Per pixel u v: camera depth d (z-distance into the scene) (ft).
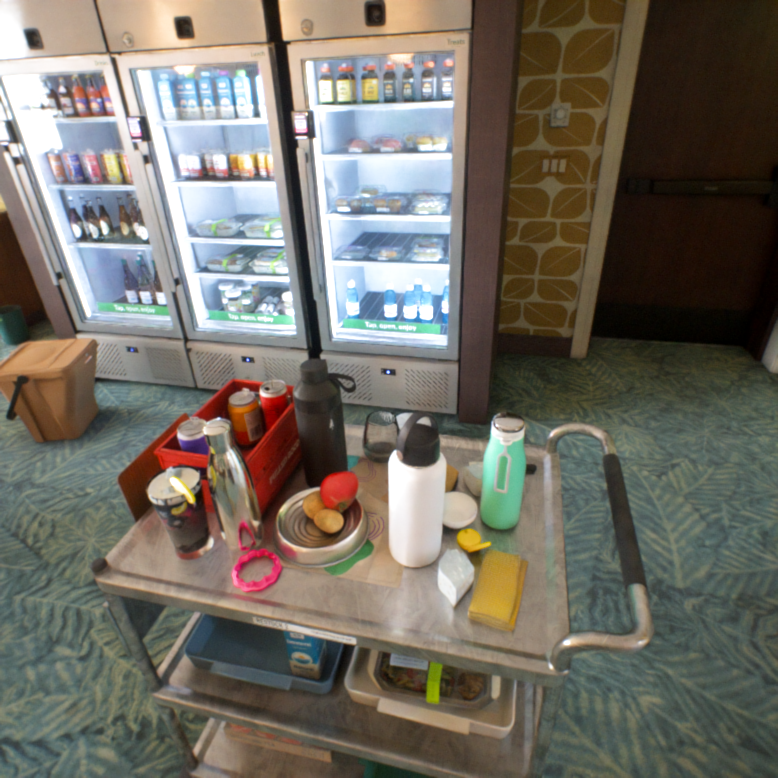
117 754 4.807
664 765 4.573
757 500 7.350
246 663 3.553
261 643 3.678
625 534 2.609
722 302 11.075
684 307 11.309
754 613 5.822
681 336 11.638
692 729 4.815
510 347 11.515
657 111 9.674
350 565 2.860
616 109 8.833
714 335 11.454
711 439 8.610
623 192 10.482
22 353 9.055
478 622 2.534
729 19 8.792
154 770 4.682
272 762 3.994
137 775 4.653
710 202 10.203
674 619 5.793
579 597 6.082
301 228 8.588
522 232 10.274
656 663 5.368
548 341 11.231
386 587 2.731
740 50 8.958
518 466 2.812
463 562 2.673
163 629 5.915
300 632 2.577
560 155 9.422
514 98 8.110
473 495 3.315
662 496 7.489
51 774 4.684
